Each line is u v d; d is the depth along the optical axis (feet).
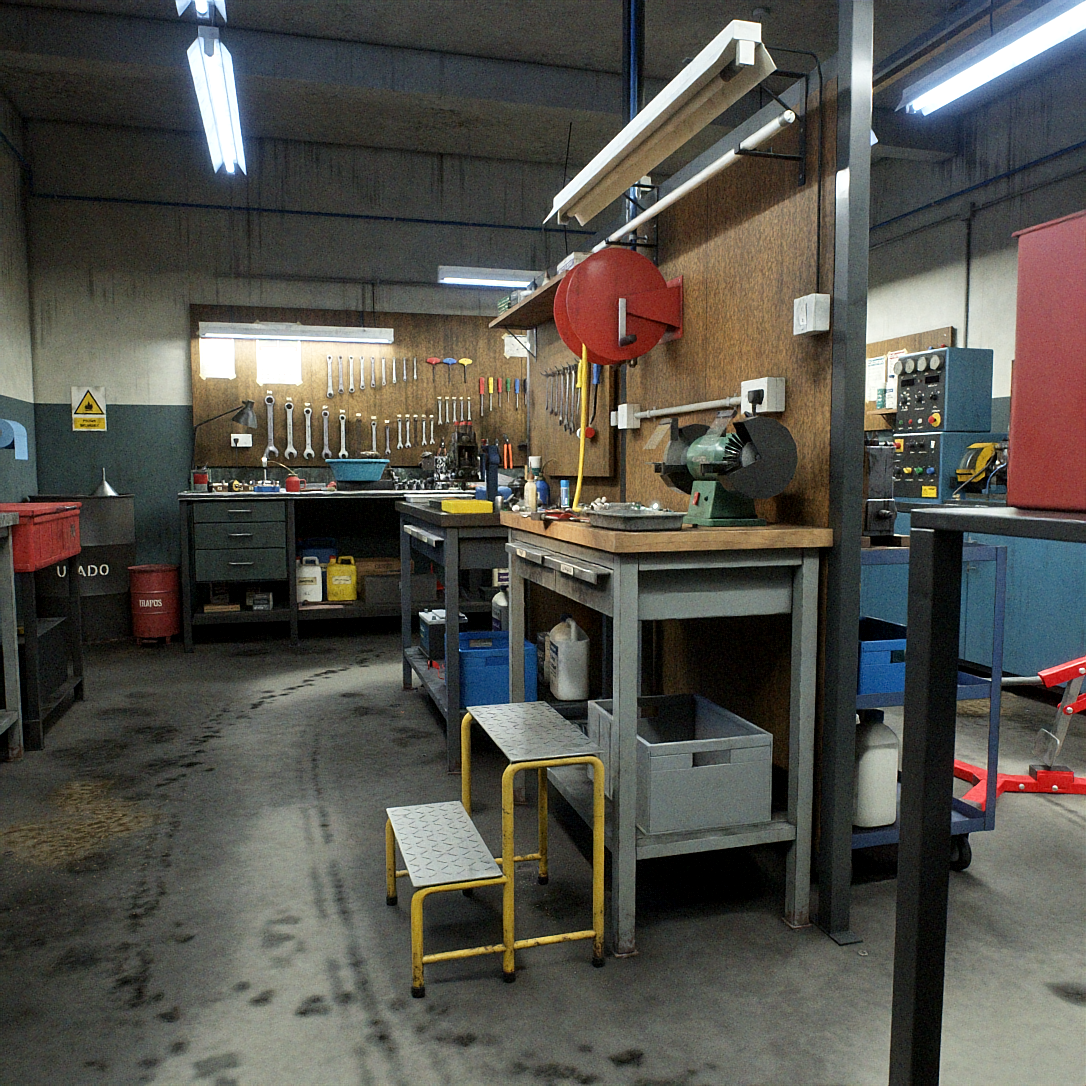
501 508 10.829
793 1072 5.060
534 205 21.199
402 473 20.822
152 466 19.409
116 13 14.042
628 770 6.188
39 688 10.954
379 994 5.837
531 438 14.137
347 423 20.340
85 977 6.011
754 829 6.547
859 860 7.826
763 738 6.605
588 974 6.071
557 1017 5.590
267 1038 5.374
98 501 17.436
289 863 7.794
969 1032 5.404
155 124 18.652
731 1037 5.382
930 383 15.870
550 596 13.339
